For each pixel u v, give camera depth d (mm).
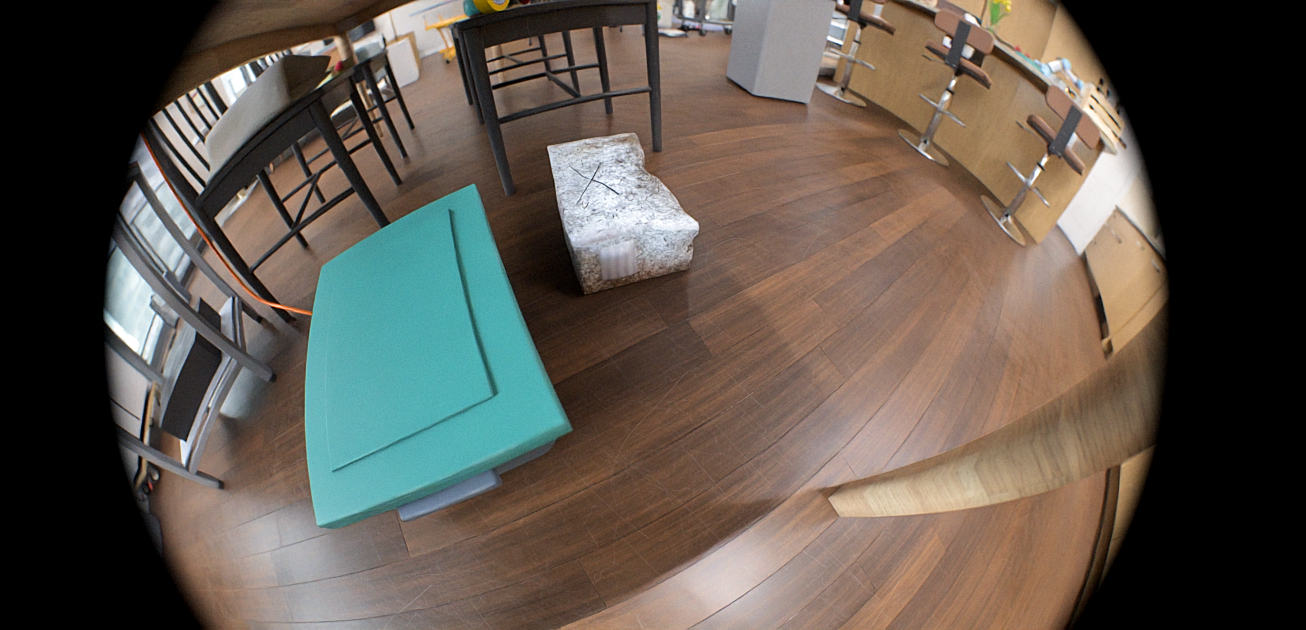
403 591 283
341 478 219
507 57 1068
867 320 546
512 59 1020
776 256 629
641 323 539
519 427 267
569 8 424
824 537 346
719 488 398
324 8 294
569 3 411
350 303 336
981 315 560
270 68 174
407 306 332
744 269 607
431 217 424
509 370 296
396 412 262
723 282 588
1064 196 560
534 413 274
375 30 2440
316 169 1099
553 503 386
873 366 492
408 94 1648
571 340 521
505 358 303
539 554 345
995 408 418
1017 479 102
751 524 368
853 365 494
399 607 265
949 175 1050
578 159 606
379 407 263
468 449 253
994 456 129
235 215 1103
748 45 1073
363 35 2368
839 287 589
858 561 317
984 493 134
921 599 251
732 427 445
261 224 875
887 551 316
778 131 993
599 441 435
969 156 1146
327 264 388
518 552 344
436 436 257
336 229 731
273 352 484
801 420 446
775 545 349
